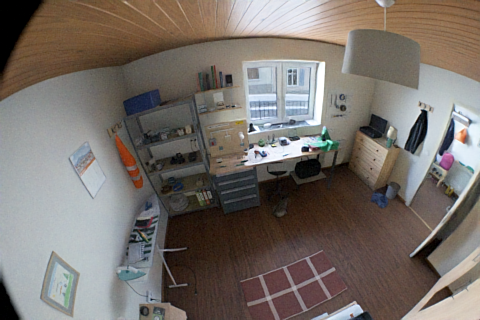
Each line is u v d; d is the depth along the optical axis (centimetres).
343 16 75.0
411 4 31.0
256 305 154.5
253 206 274.4
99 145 104.9
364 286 162.5
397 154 260.7
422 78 171.4
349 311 107.8
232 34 141.3
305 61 237.2
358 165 324.9
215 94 197.6
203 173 267.2
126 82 148.7
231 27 110.9
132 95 162.4
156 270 161.3
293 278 180.5
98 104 99.6
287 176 336.4
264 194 301.2
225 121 235.0
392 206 263.1
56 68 28.4
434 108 170.4
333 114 283.1
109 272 83.4
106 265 83.2
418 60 41.7
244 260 201.4
